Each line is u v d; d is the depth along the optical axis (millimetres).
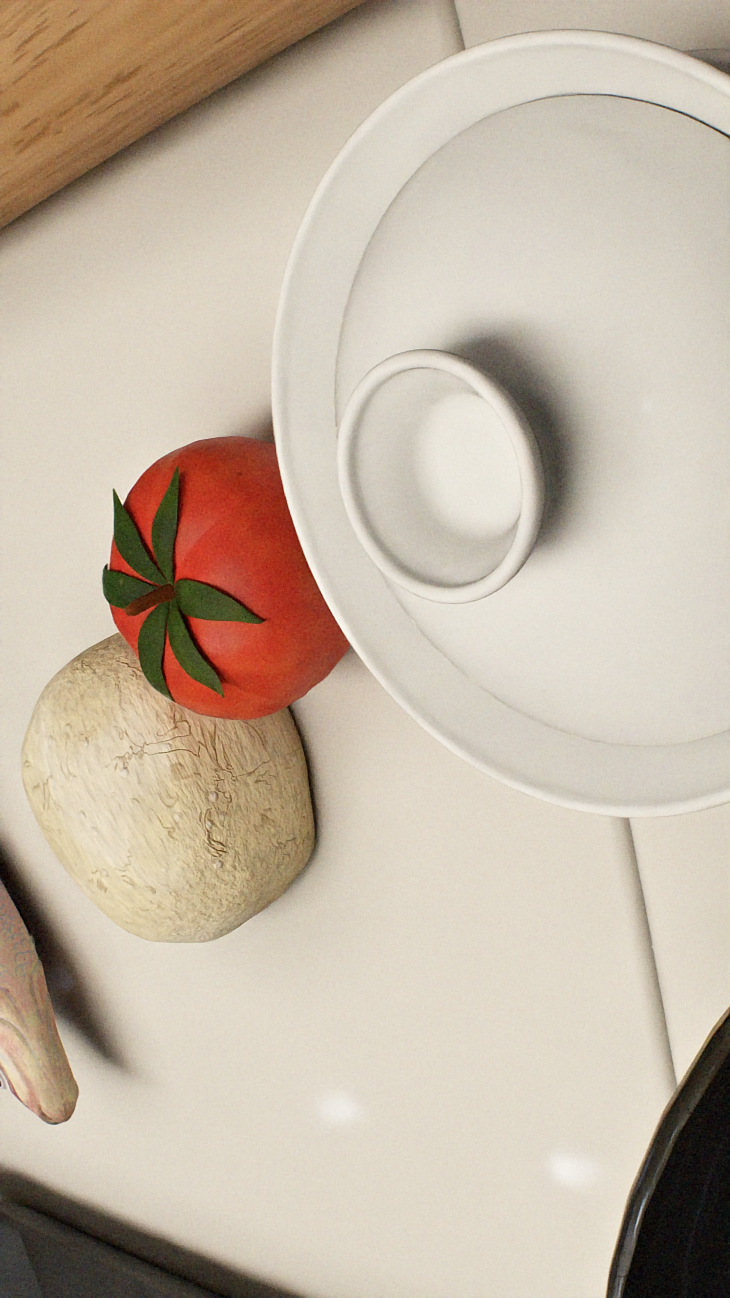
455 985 322
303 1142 382
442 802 308
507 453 167
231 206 301
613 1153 302
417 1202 355
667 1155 142
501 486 169
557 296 162
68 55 244
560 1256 324
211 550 274
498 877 303
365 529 173
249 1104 395
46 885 438
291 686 287
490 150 174
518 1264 335
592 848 283
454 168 178
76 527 372
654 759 191
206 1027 398
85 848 326
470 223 171
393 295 181
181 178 309
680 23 219
